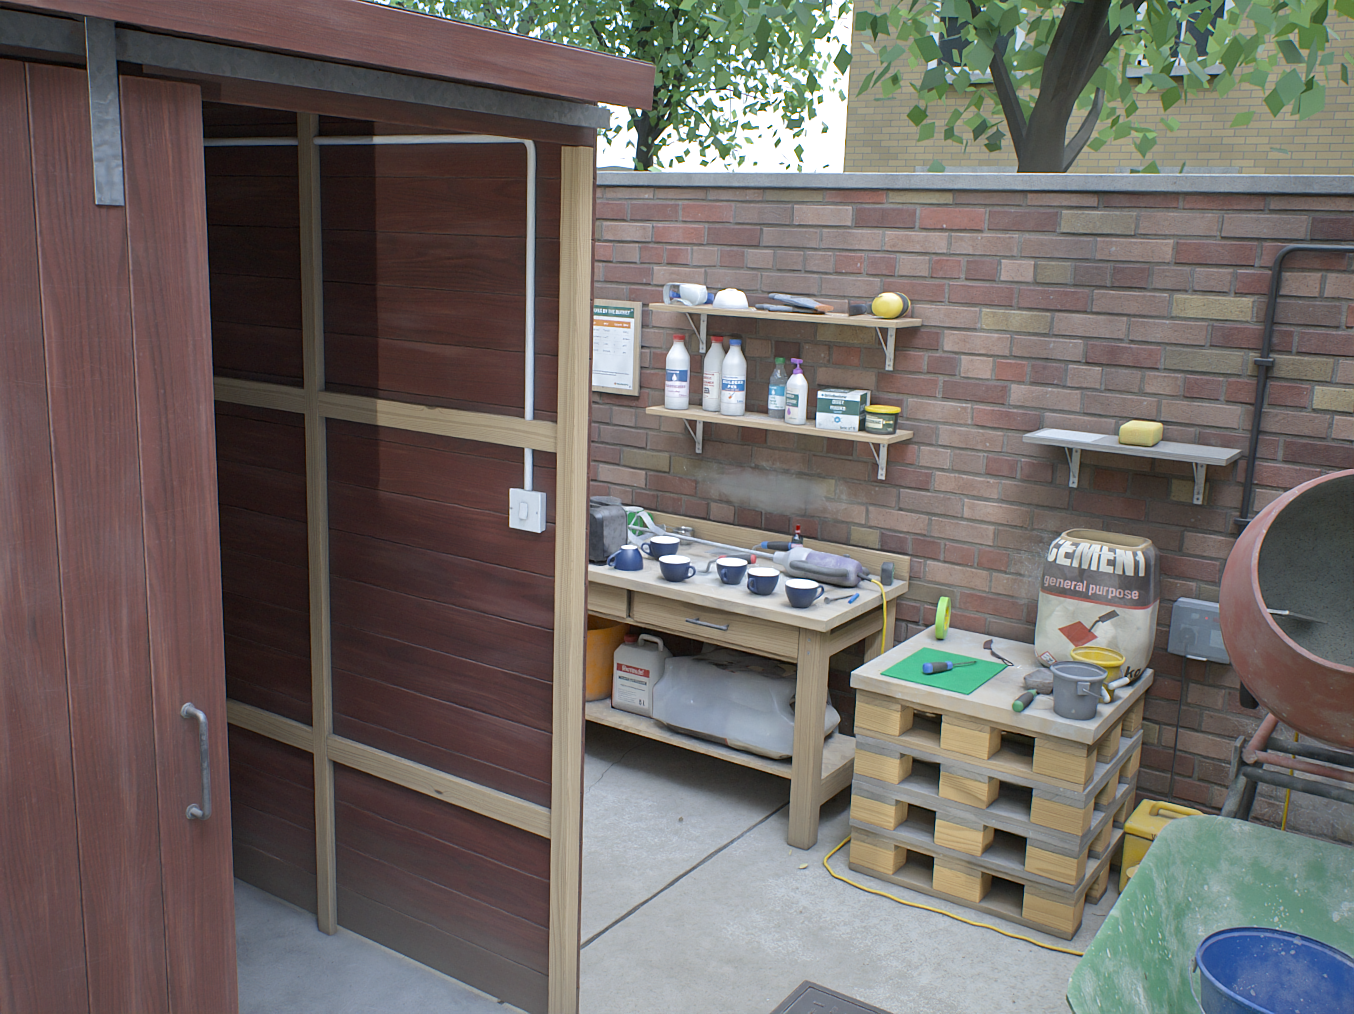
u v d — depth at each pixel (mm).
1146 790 3953
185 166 1769
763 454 4521
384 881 3288
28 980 1752
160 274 1761
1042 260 3877
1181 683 3784
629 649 4478
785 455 4472
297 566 3290
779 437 4475
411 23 1980
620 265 4735
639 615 4202
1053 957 3435
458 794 3053
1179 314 3681
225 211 3225
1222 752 3805
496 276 2767
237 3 1726
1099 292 3793
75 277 1661
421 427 2932
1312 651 2946
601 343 4818
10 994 1733
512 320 2761
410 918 3254
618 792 4352
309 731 3327
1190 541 3762
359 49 1910
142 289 1742
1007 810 3586
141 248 1732
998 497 4070
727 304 4311
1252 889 2723
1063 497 3950
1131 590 3613
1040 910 3548
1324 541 2949
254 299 3216
